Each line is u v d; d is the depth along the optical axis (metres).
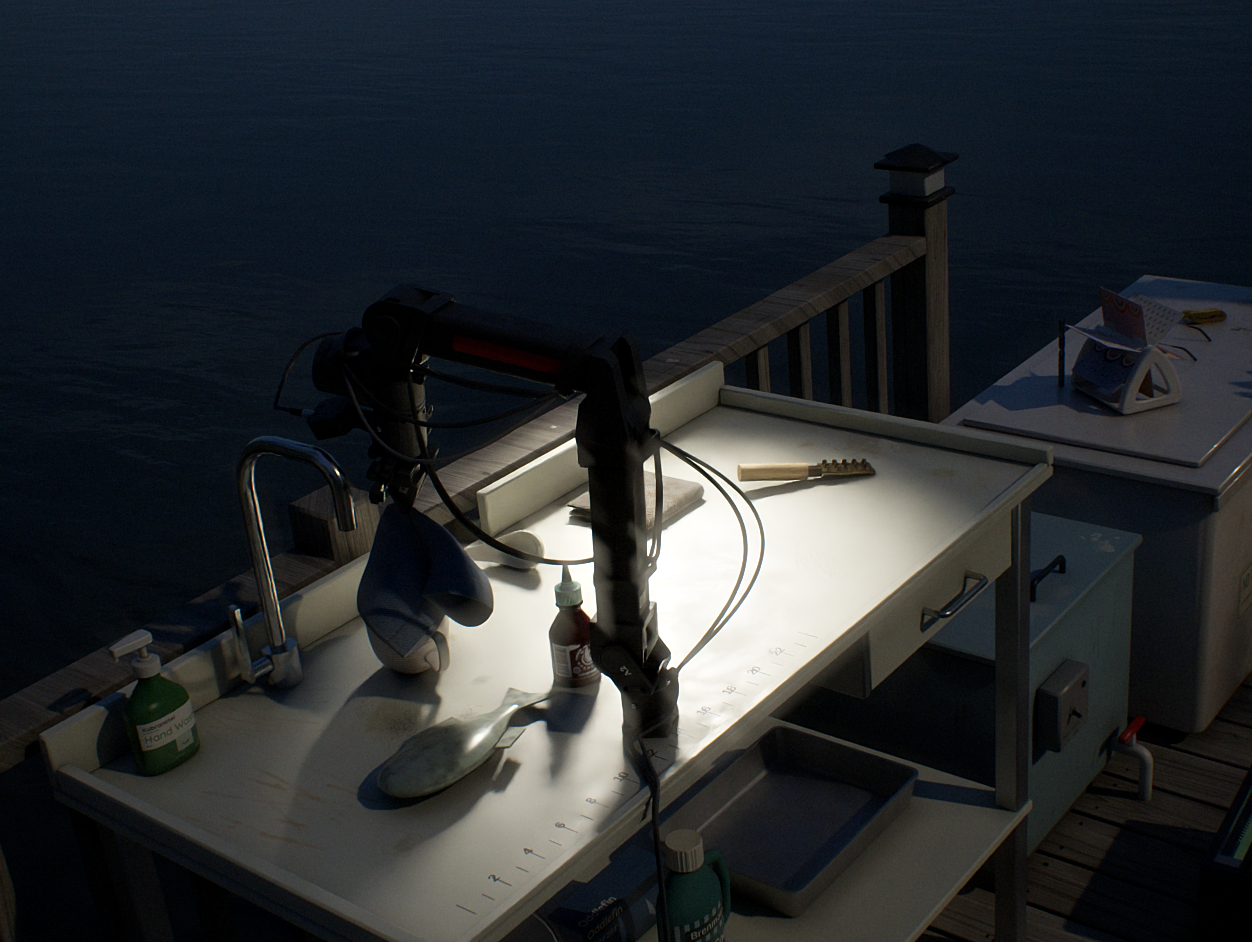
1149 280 4.105
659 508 1.787
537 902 1.616
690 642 2.036
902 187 3.284
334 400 1.848
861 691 2.125
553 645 1.949
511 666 2.022
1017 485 2.341
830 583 2.143
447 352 1.724
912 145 3.271
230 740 1.923
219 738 1.929
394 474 1.821
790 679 1.925
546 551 2.304
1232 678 3.344
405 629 1.883
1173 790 3.146
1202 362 3.537
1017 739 2.559
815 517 2.325
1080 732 2.995
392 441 1.803
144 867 1.916
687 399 2.672
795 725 2.900
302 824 1.756
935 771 2.734
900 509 2.324
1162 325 3.315
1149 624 3.221
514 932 2.108
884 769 2.678
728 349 2.811
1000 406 3.417
